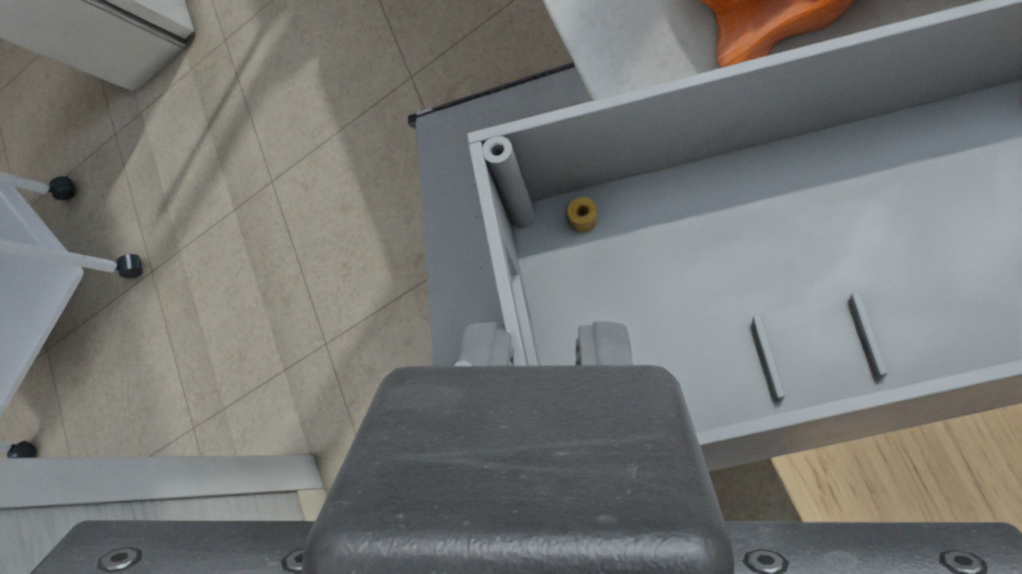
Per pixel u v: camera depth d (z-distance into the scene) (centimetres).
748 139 24.5
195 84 213.6
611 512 6.7
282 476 170.2
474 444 7.8
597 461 7.5
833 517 50.1
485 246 157.7
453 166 163.4
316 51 196.1
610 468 7.3
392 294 176.9
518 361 19.9
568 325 24.1
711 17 57.9
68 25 197.9
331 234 186.7
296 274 189.8
